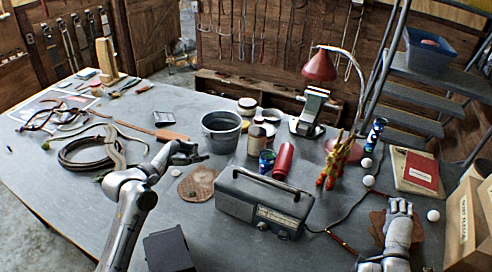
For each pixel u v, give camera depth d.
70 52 2.463
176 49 3.400
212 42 2.534
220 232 0.764
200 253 0.706
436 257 0.681
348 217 0.815
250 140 0.958
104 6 2.640
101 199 0.831
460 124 1.565
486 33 1.418
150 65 3.585
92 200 0.825
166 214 0.805
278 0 1.998
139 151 1.031
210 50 2.607
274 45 2.291
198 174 0.942
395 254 0.560
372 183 0.900
